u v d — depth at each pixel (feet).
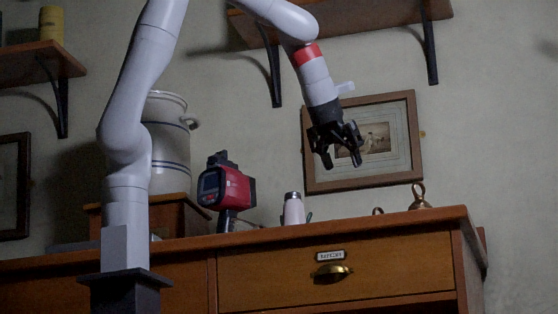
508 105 9.793
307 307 8.087
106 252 7.398
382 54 10.228
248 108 10.405
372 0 9.761
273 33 10.269
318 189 9.930
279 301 8.145
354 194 9.907
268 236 8.223
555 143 9.592
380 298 8.008
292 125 10.246
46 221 10.586
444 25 10.160
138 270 7.187
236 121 10.397
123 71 7.738
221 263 8.341
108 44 10.980
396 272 7.993
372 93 10.142
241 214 10.117
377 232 8.117
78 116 10.829
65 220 10.539
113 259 7.364
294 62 8.484
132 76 7.690
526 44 9.914
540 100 9.735
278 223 10.005
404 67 10.138
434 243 7.985
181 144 9.753
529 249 9.386
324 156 8.771
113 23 11.035
